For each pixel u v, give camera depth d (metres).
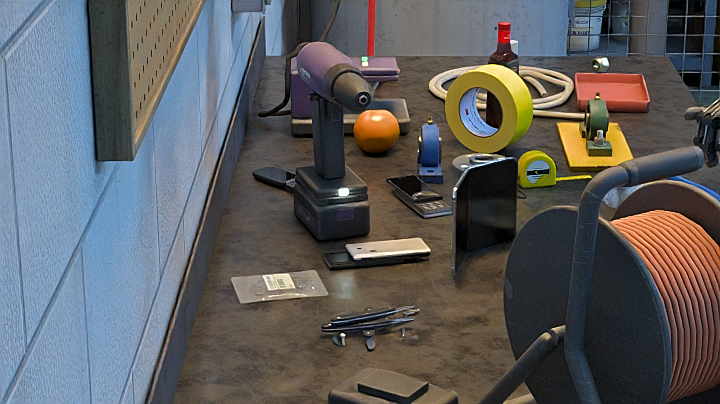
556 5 3.774
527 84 2.930
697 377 1.565
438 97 2.842
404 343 1.906
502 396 1.640
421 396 1.668
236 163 2.511
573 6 3.817
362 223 2.218
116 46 1.300
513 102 2.505
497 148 2.545
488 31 3.660
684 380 1.555
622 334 1.526
